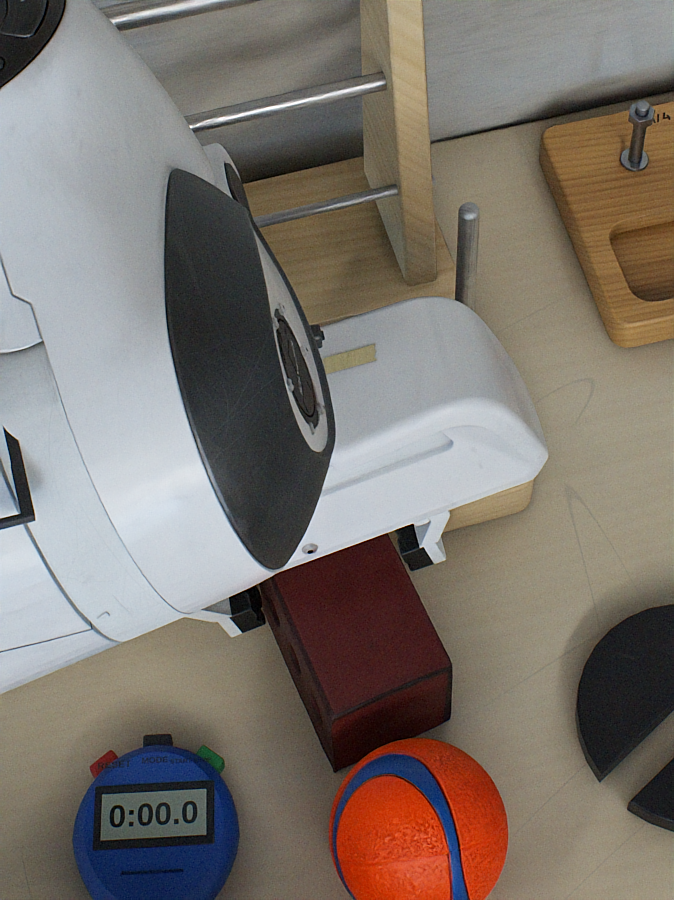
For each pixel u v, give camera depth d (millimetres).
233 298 456
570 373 812
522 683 723
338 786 699
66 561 438
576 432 793
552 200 872
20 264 451
